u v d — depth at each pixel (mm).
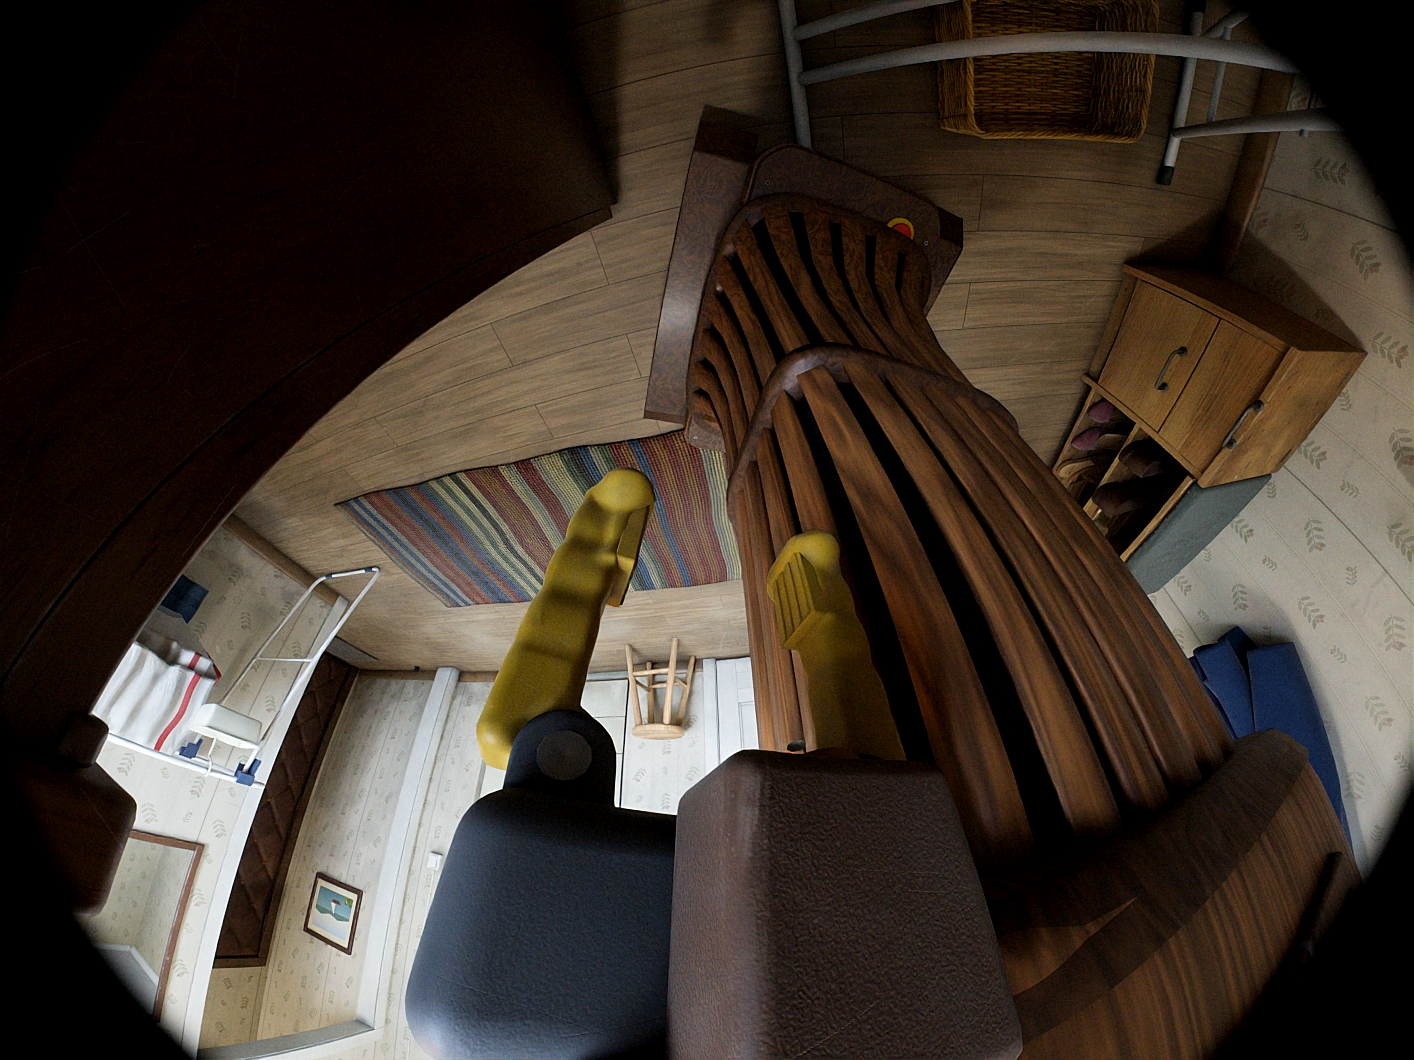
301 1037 590
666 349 660
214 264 64
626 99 443
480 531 1202
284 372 91
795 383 282
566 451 971
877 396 236
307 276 96
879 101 440
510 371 801
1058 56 328
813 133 486
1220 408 456
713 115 468
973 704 109
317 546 1247
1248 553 576
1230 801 69
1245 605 585
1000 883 66
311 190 91
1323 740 321
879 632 169
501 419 895
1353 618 318
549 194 306
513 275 646
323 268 102
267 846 1318
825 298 409
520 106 248
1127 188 466
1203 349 462
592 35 365
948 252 522
